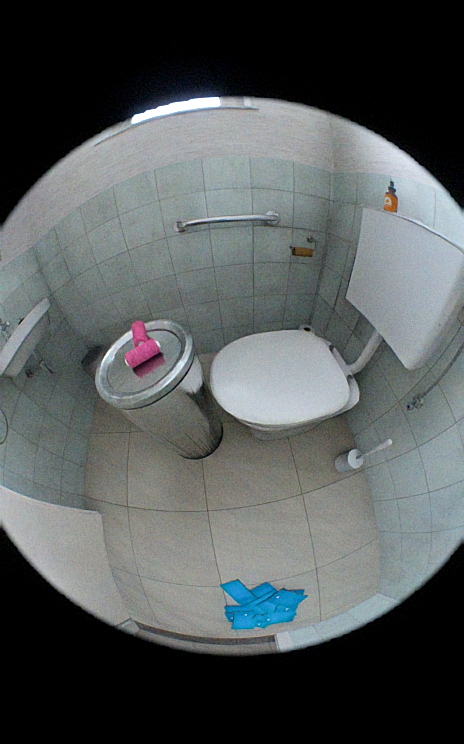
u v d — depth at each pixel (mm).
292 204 510
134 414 361
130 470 751
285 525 577
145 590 283
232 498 680
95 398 1013
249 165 340
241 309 992
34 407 440
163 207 460
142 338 414
